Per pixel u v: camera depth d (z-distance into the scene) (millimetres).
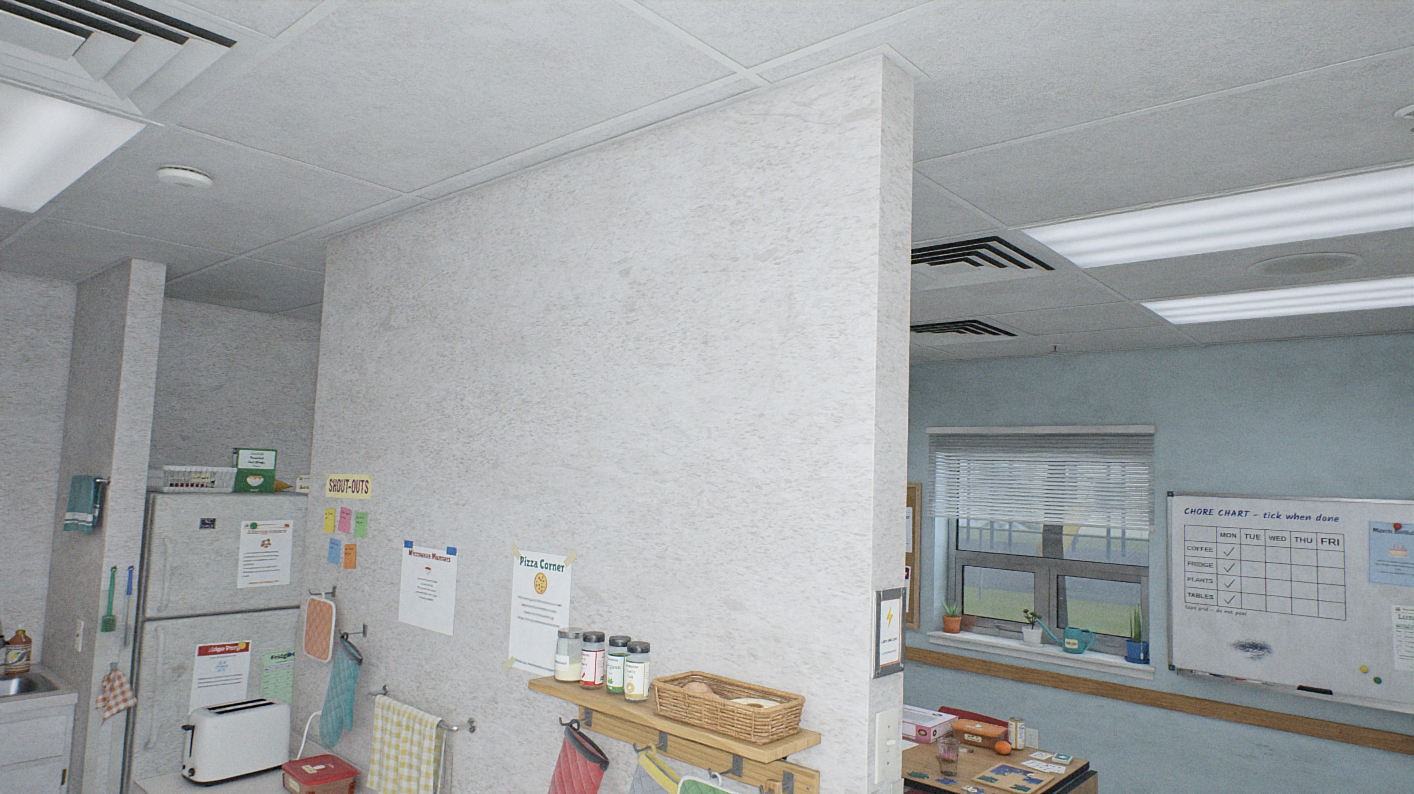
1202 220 2377
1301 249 2632
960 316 3870
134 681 3401
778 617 1566
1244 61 1511
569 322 2041
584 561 1931
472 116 1875
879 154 1509
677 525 1752
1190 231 2480
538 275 2138
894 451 1518
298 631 2838
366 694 2516
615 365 1920
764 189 1676
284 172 2287
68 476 3695
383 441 2579
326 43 1574
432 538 2354
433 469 2381
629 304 1906
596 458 1935
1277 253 2684
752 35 1486
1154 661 4411
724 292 1722
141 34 1561
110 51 1607
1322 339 4058
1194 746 4260
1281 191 2129
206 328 4270
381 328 2648
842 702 1463
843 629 1474
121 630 3262
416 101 1809
